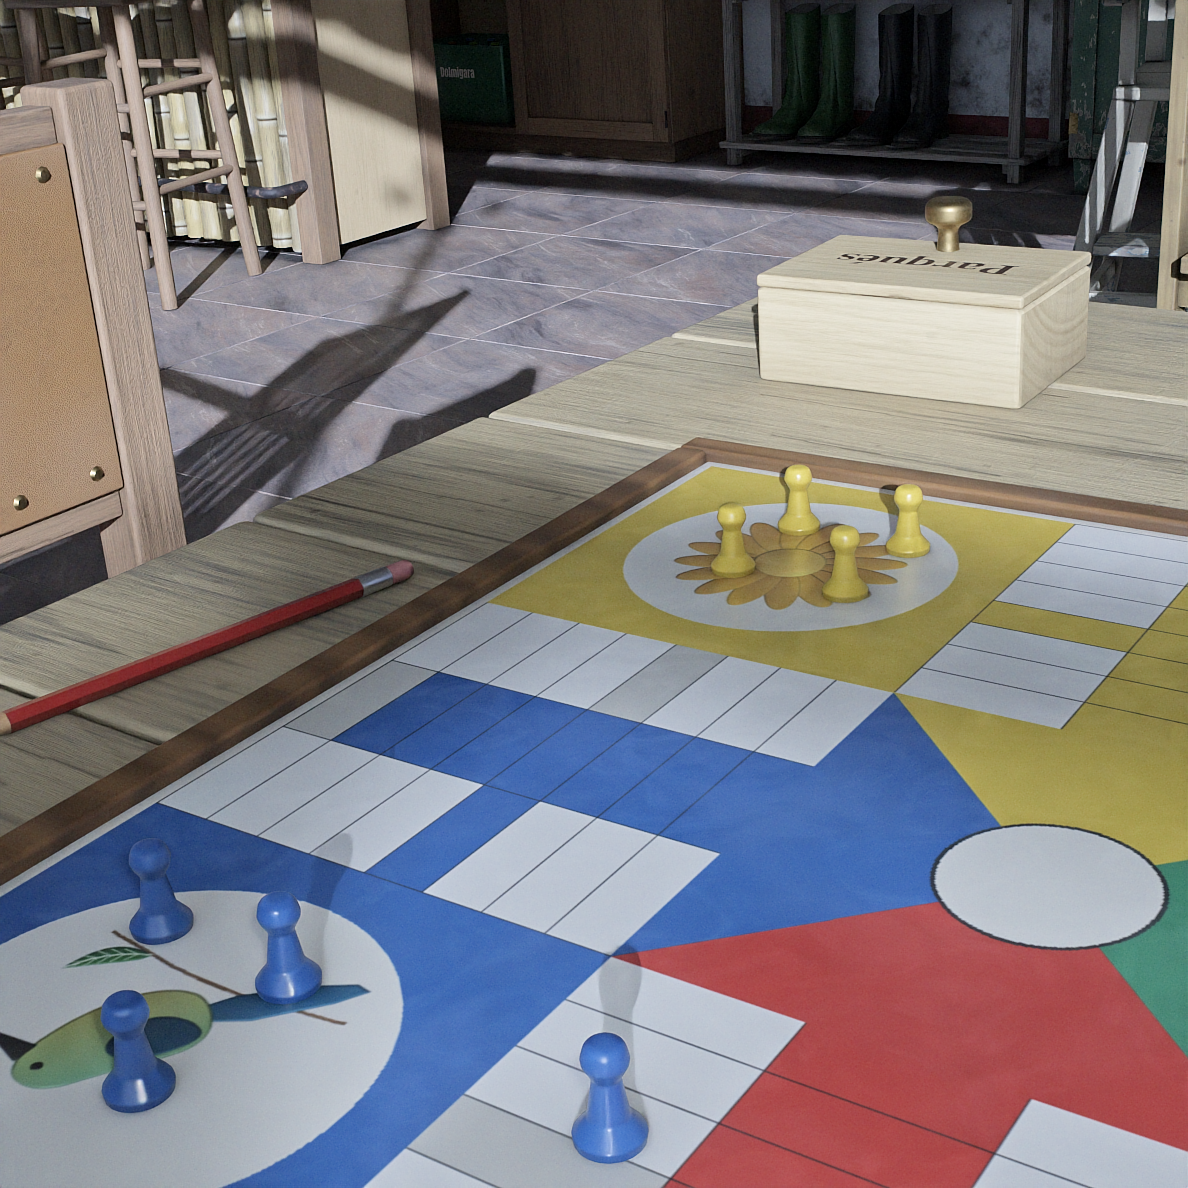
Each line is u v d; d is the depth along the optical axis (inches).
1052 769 18.99
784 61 221.52
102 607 25.68
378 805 19.17
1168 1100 14.13
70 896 17.87
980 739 19.69
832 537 23.14
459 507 28.54
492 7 247.71
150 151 162.91
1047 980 15.64
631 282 166.13
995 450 29.42
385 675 22.10
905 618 22.70
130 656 24.06
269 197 175.78
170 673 23.48
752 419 31.71
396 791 19.42
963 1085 14.44
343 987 16.18
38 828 18.76
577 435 31.51
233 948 16.86
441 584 24.14
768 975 15.96
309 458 124.87
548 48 224.12
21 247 40.19
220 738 20.45
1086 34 181.53
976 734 19.80
